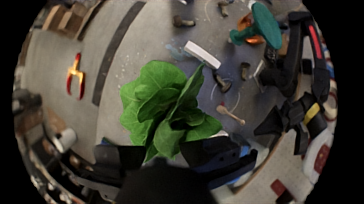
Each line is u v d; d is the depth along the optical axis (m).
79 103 1.019
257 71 0.260
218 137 0.078
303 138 0.069
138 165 0.099
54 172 0.494
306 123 0.079
